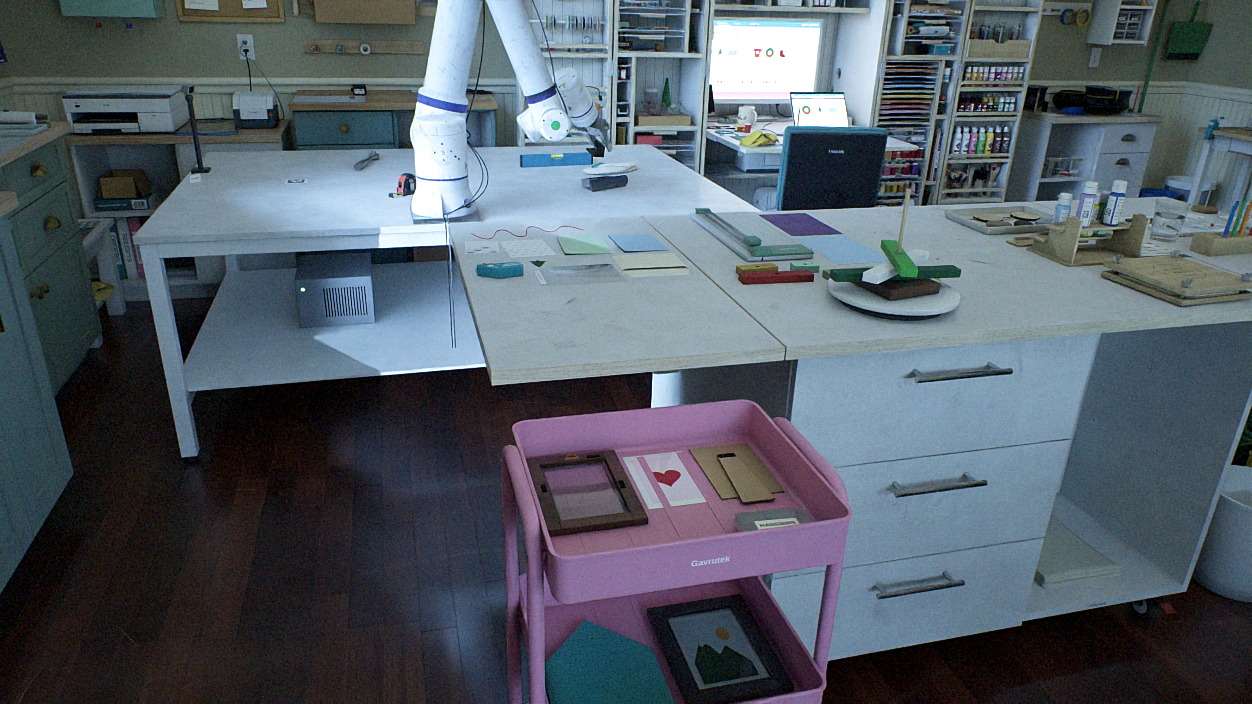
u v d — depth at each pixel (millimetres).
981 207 2468
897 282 1638
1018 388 1670
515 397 3184
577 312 1586
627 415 1379
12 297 2163
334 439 2857
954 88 4529
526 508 1100
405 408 3077
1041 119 4934
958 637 2067
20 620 2024
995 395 1662
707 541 1067
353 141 3865
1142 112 5529
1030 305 1697
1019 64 4658
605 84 4086
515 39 2555
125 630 2004
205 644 1970
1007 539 1828
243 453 2756
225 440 2829
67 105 3586
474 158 3585
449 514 2477
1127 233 2016
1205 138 4900
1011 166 5207
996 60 4531
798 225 2216
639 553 1050
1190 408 2023
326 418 2990
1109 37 5041
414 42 4234
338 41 4145
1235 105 5217
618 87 4312
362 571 2229
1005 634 2082
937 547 1783
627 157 3709
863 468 1646
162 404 3049
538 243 1993
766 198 4820
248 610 2080
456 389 3232
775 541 1100
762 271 1820
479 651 1976
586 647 1376
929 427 1650
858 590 1771
